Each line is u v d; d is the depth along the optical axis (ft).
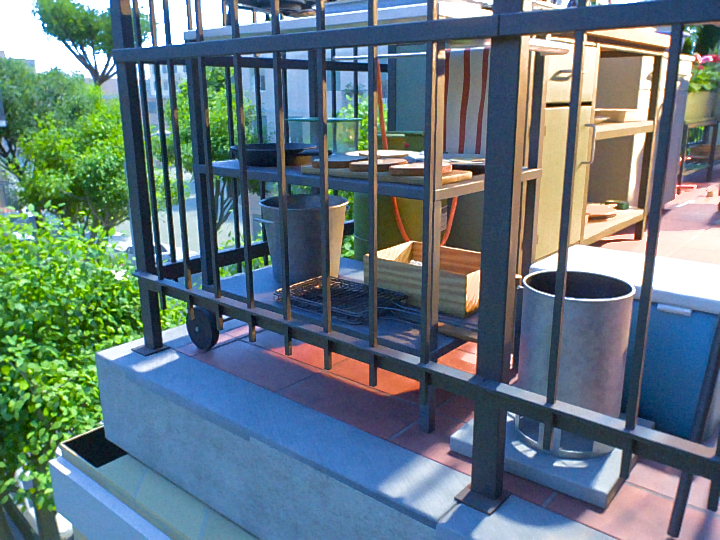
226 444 4.535
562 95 6.704
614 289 3.935
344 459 3.949
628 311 3.616
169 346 5.749
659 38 8.508
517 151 3.029
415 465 3.881
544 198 6.789
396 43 3.236
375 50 3.349
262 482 4.340
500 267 3.183
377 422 4.393
